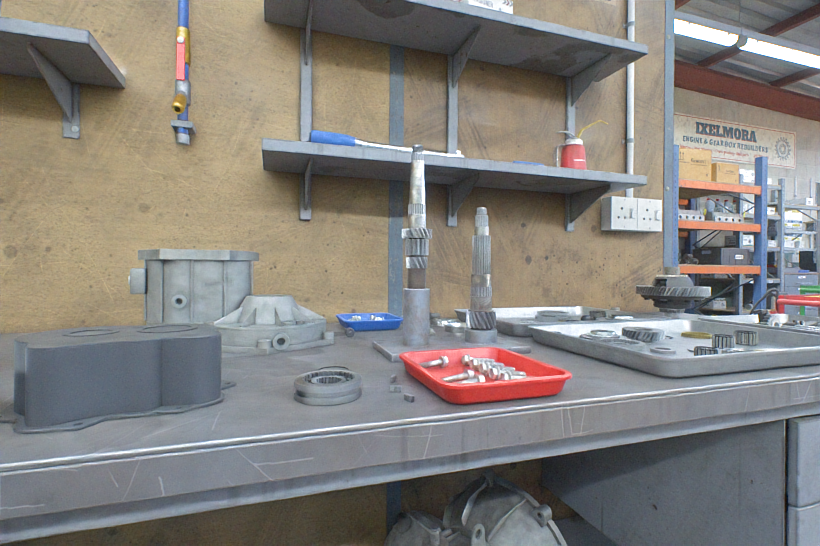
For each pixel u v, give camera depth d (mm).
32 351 354
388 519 1133
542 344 783
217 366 433
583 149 1198
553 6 1294
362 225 1108
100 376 382
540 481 1287
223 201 1001
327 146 881
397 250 1137
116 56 931
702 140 5104
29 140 883
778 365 593
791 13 4094
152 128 954
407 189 1147
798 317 1048
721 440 725
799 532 624
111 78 885
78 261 911
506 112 1243
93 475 311
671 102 1446
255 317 735
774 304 2304
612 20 1366
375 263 1120
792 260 5590
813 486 634
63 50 771
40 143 889
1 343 754
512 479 1256
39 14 887
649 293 1204
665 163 1438
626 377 545
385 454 382
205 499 375
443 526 869
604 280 1361
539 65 1226
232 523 1011
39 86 888
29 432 346
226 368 578
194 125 981
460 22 1016
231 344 690
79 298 912
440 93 1177
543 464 1197
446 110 1183
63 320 903
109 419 379
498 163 1010
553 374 487
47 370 356
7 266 872
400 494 1143
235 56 1008
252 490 387
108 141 927
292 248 1052
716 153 5179
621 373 566
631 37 1365
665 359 528
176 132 969
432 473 444
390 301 1132
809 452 631
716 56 4883
